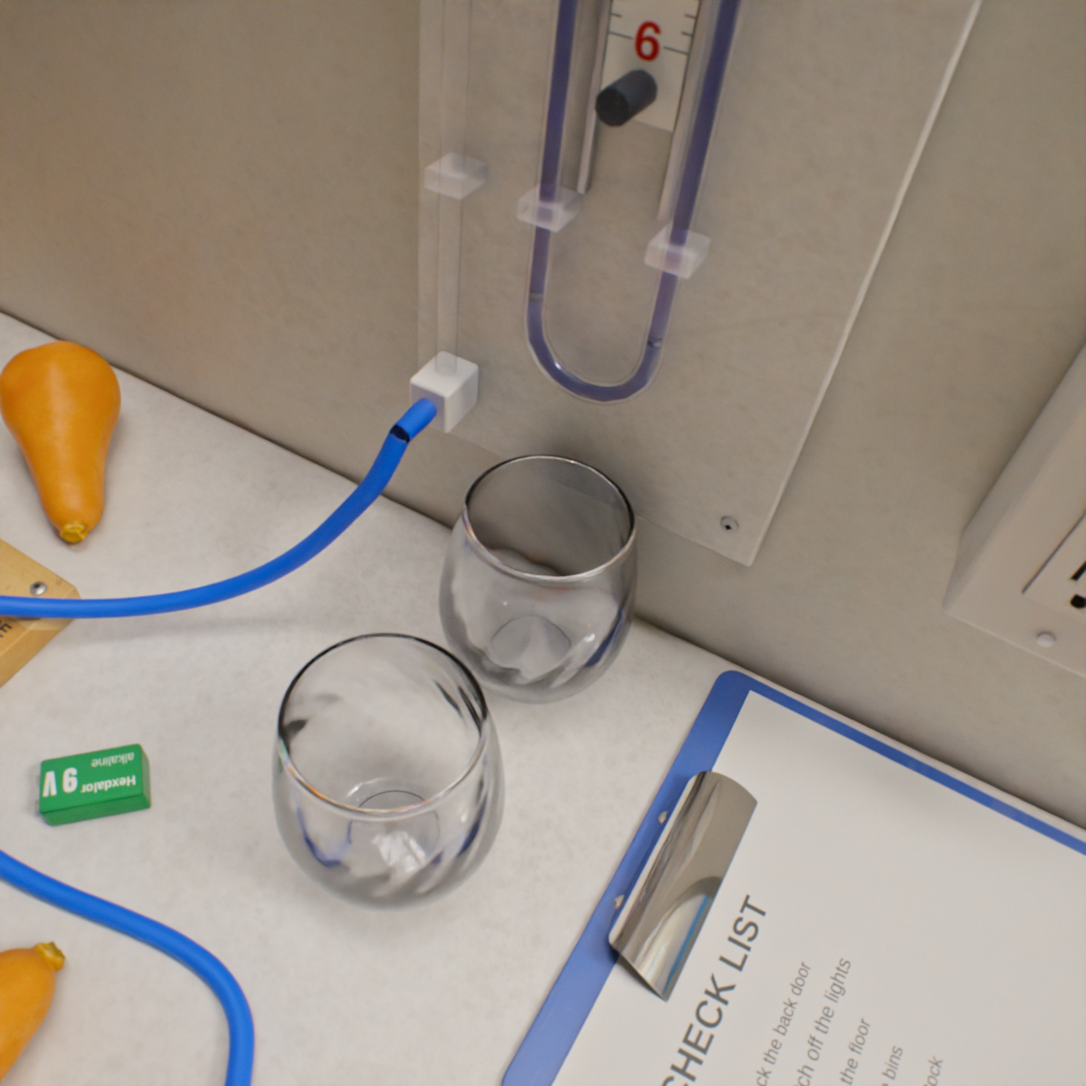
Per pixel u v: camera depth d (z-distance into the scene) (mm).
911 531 333
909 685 388
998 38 213
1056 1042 320
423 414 355
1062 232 236
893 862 367
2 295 561
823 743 405
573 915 347
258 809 364
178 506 471
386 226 361
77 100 399
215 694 398
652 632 444
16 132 438
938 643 363
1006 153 230
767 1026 319
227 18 327
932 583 344
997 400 280
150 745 378
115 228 452
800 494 349
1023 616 279
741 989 328
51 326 555
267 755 381
